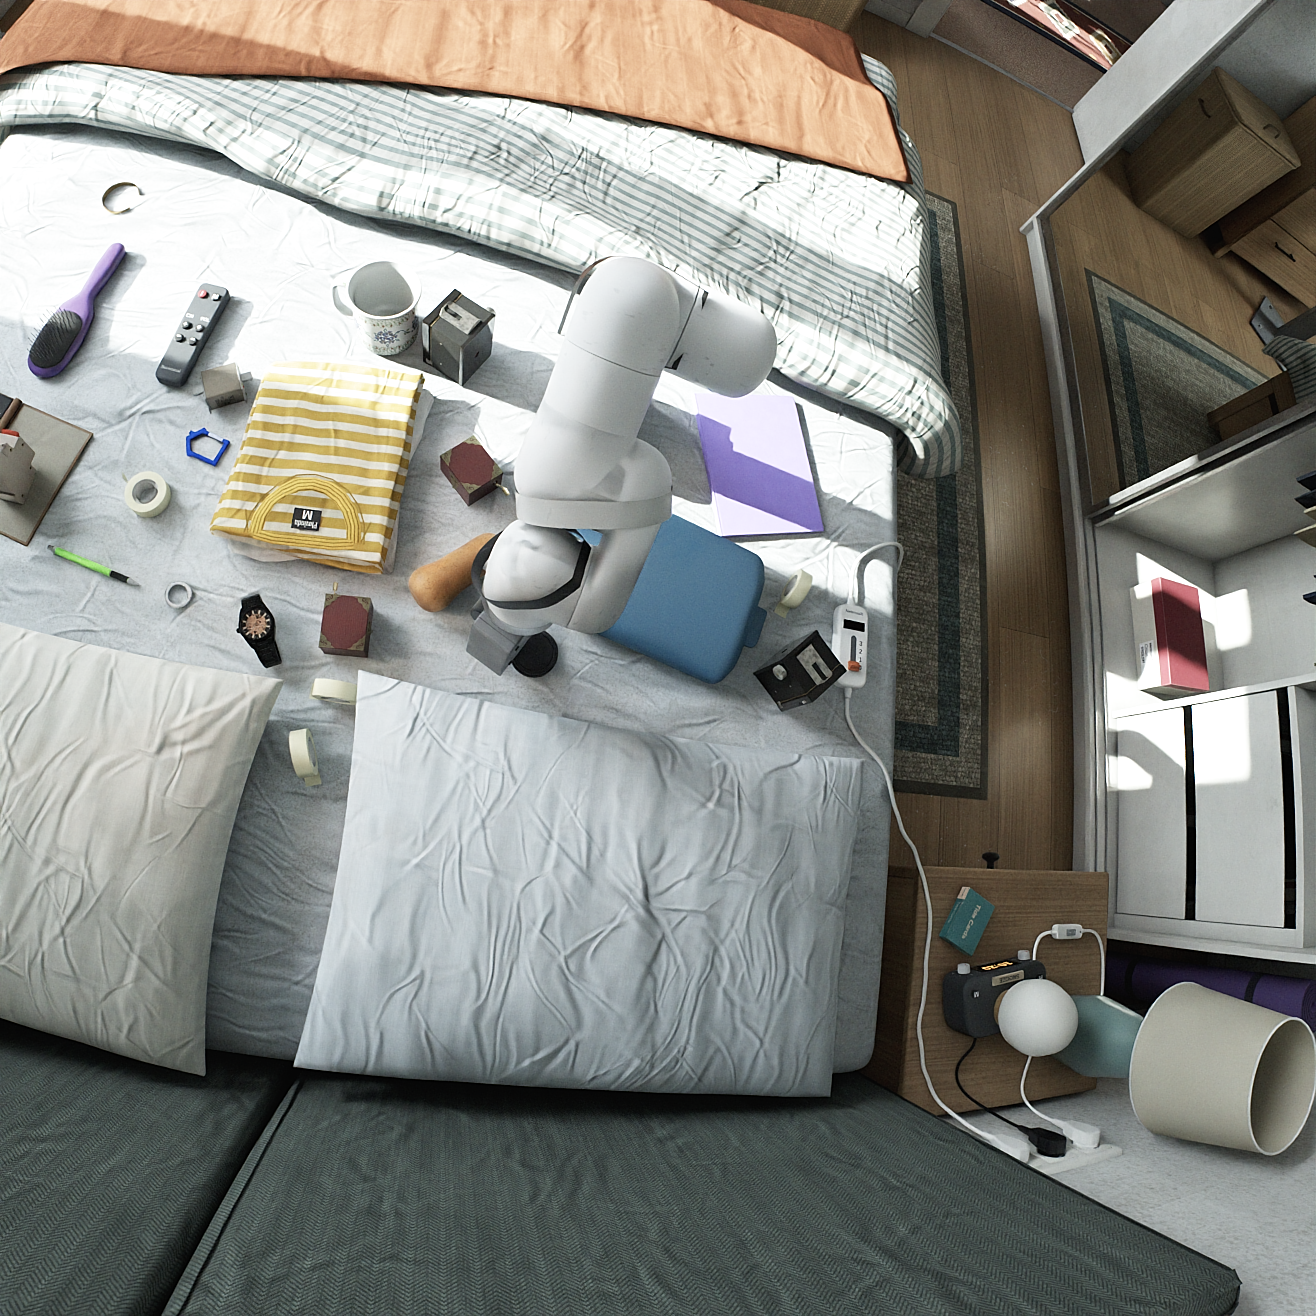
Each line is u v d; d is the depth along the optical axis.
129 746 0.651
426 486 0.908
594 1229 0.526
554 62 1.027
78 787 0.617
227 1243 0.416
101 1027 0.599
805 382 1.080
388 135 0.913
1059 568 1.981
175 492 0.808
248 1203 0.476
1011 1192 0.620
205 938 0.680
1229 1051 0.733
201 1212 0.455
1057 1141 0.836
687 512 1.018
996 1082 1.029
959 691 1.776
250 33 0.874
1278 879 1.291
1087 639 1.847
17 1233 0.341
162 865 0.646
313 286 0.911
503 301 0.993
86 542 0.763
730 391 0.611
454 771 0.747
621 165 1.034
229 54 0.855
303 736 0.762
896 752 1.686
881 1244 0.525
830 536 1.082
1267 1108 0.773
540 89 1.006
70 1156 0.454
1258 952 1.219
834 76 1.217
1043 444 2.067
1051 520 2.010
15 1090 0.520
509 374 0.975
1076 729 1.871
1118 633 1.893
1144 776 1.697
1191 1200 0.683
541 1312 0.406
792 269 1.089
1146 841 1.654
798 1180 0.647
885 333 1.087
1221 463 1.519
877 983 0.975
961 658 1.798
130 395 0.809
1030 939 1.095
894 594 1.109
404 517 0.892
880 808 1.022
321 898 0.779
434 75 0.953
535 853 0.736
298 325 0.895
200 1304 0.343
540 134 0.993
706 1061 0.772
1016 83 2.557
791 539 1.060
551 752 0.783
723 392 0.617
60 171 0.819
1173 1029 0.814
